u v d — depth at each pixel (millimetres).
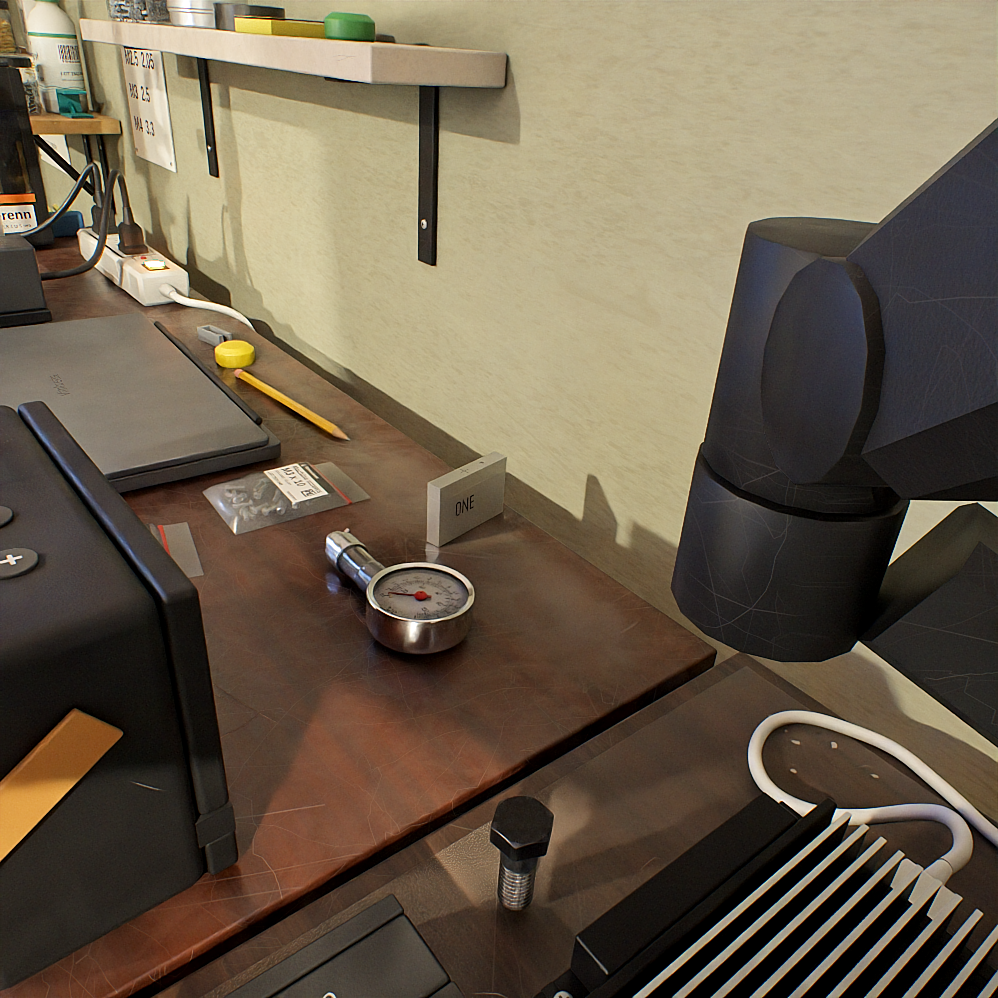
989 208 101
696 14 400
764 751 350
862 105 349
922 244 114
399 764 337
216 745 261
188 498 515
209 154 926
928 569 180
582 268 508
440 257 627
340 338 796
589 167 482
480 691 378
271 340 936
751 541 175
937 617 171
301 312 852
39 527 250
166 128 1019
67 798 230
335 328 799
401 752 343
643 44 430
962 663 173
